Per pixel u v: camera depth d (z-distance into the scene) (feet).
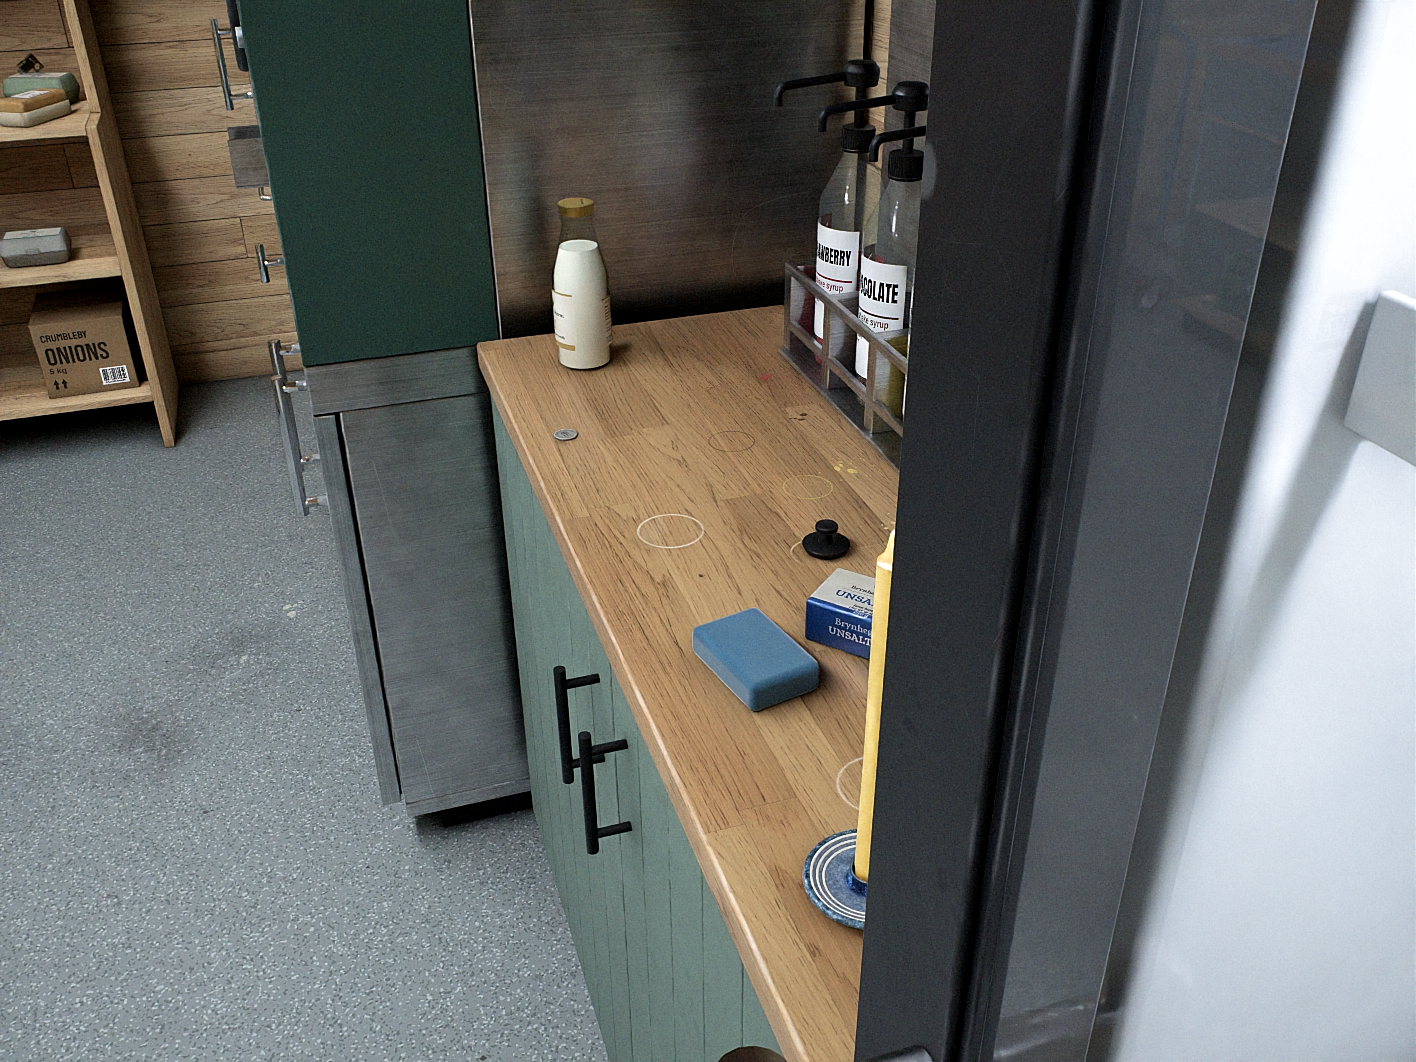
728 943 2.975
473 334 5.670
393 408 5.720
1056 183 0.706
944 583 0.923
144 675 8.348
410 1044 5.899
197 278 11.966
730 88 5.498
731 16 5.351
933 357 0.880
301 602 9.074
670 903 3.582
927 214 0.854
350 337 5.503
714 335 5.528
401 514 5.986
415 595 6.220
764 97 5.564
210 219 11.775
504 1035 5.938
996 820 0.936
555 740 5.408
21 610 9.013
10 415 10.655
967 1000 1.041
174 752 7.684
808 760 3.135
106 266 10.402
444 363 5.693
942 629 0.939
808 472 4.434
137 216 11.382
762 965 2.599
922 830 1.038
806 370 5.147
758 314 5.741
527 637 5.754
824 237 4.891
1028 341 0.759
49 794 7.372
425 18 4.985
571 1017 6.022
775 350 5.379
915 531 0.955
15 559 9.606
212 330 12.242
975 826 0.946
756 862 2.842
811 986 2.549
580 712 4.594
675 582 3.833
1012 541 0.821
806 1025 2.470
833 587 3.550
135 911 6.605
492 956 6.337
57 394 10.859
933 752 0.991
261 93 4.932
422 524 6.046
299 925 6.517
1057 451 0.775
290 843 7.020
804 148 5.735
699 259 5.836
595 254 5.018
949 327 0.851
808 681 3.330
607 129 5.417
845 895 2.721
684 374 5.169
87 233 11.167
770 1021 2.590
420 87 5.102
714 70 5.439
